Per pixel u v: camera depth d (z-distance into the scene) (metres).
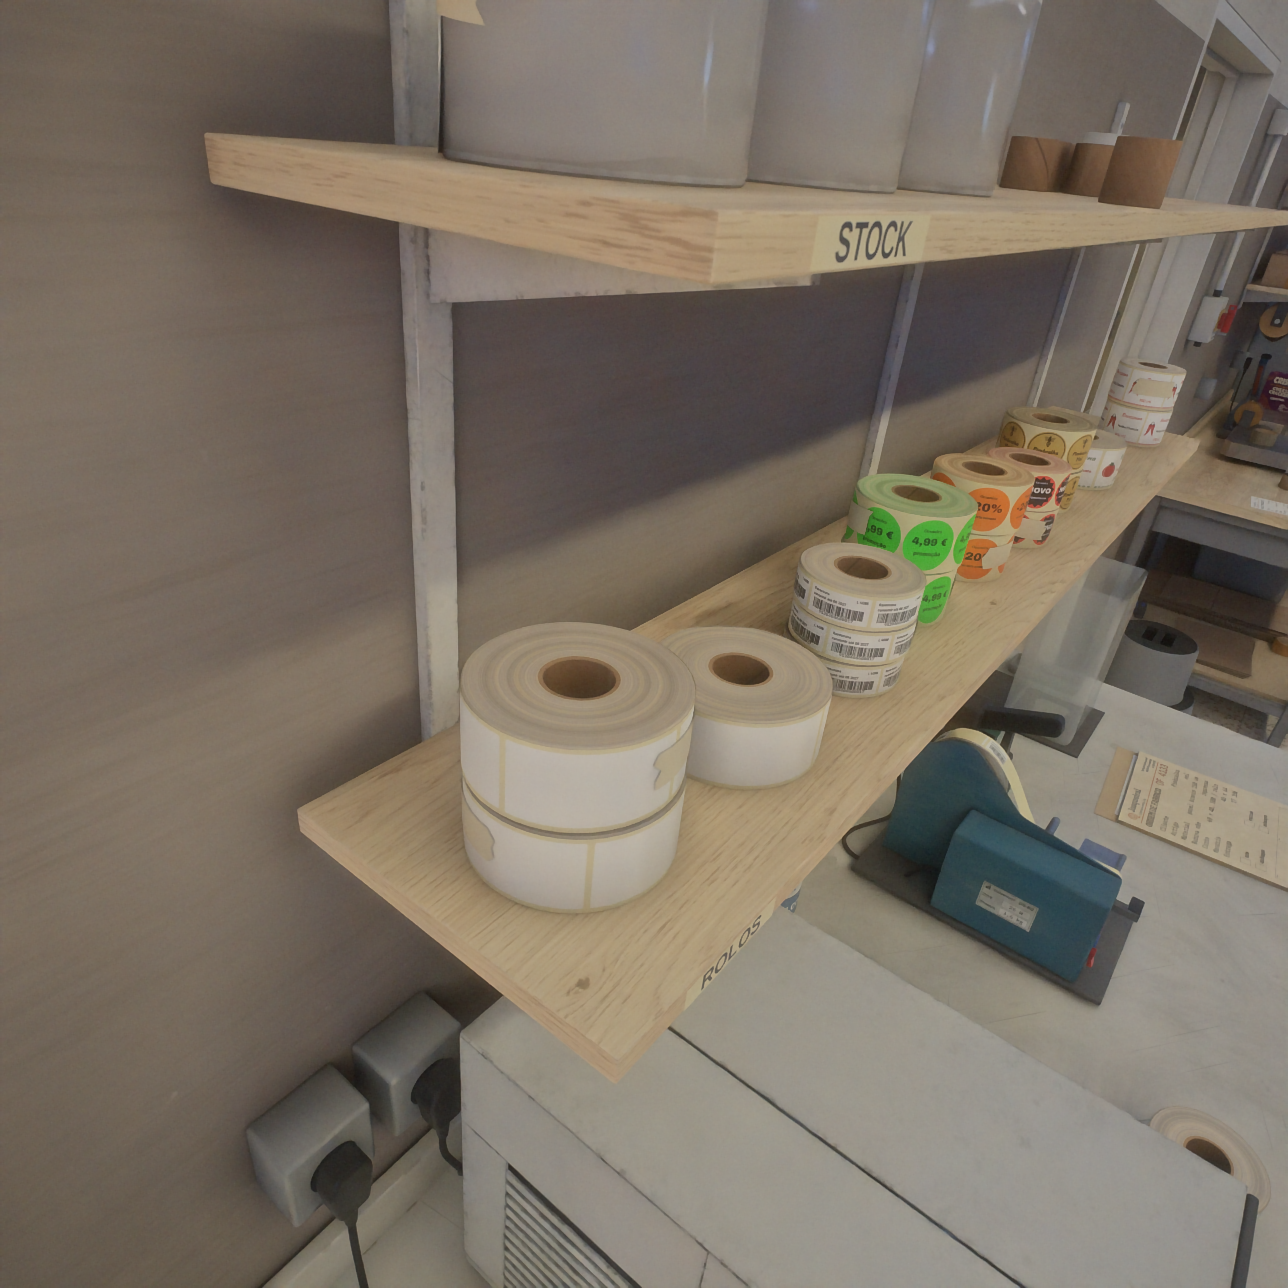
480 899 0.494
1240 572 4.114
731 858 0.540
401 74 0.427
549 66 0.301
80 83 0.337
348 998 0.677
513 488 0.610
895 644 0.692
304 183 0.335
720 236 0.240
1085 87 1.210
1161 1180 0.591
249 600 0.478
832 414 0.965
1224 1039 1.088
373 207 0.317
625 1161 0.570
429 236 0.466
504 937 0.472
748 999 0.686
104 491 0.399
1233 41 1.854
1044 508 1.000
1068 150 0.913
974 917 1.178
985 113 0.515
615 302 0.621
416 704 0.614
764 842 0.555
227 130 0.383
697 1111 0.604
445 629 0.591
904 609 0.676
